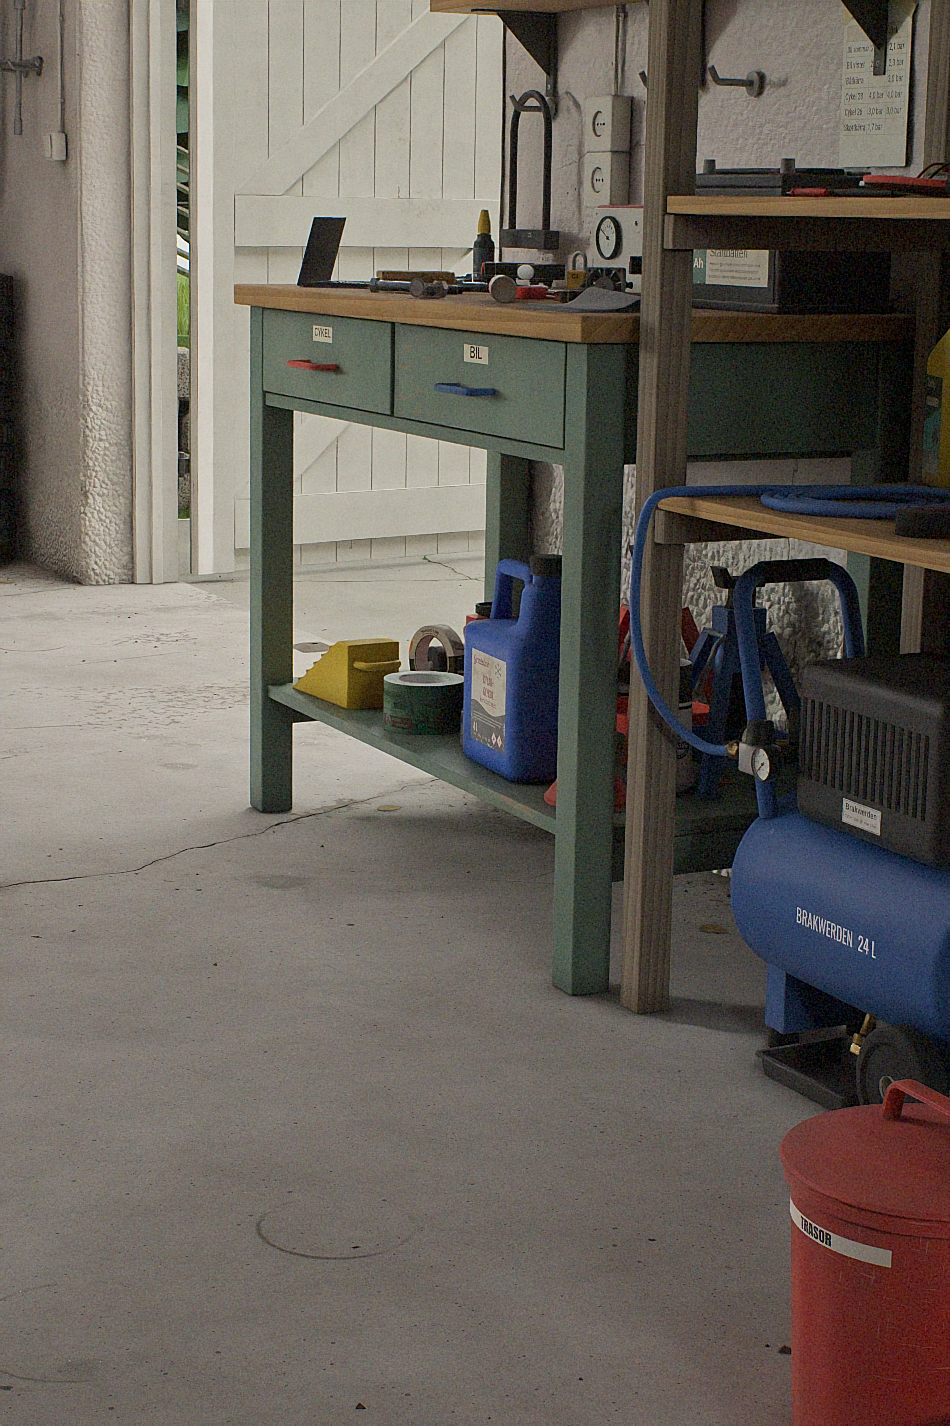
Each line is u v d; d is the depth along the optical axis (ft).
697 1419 6.667
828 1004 9.658
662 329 9.510
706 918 11.427
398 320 11.128
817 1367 6.282
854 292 10.282
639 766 9.871
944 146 9.939
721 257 10.421
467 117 22.144
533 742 10.895
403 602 20.408
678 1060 9.503
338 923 11.244
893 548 8.276
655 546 9.669
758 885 9.403
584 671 9.991
